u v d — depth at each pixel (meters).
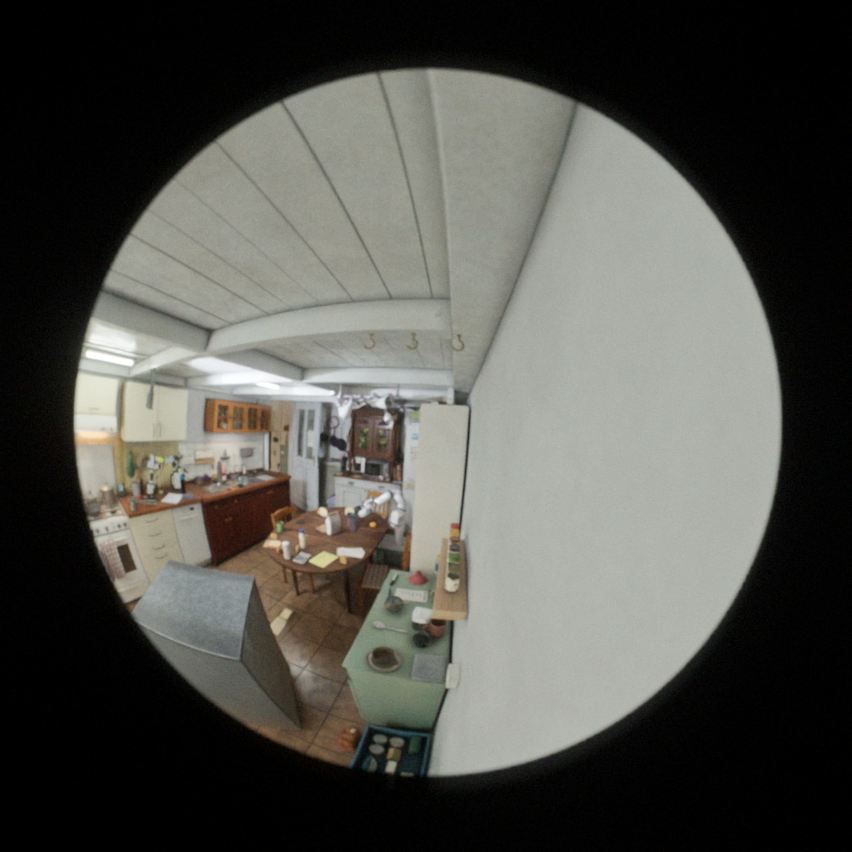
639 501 0.085
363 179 0.224
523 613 0.199
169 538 1.164
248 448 3.134
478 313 0.510
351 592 2.127
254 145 0.086
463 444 1.462
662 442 0.074
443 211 0.302
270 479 3.049
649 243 0.059
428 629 0.893
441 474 1.471
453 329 0.621
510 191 0.169
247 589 0.749
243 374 1.699
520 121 0.068
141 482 1.134
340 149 0.154
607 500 0.115
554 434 0.217
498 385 0.563
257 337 0.702
